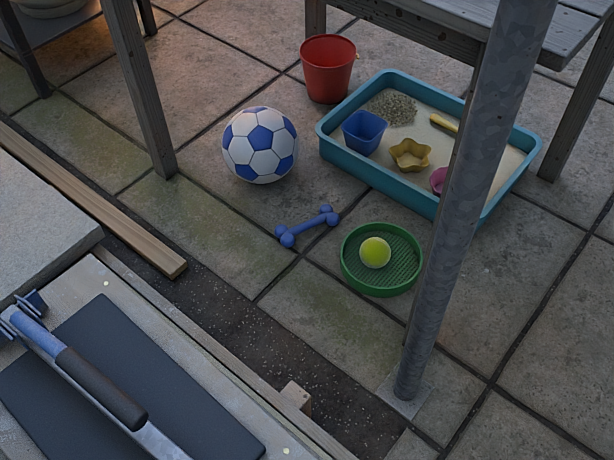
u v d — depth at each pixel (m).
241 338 1.120
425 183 1.304
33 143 1.478
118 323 0.937
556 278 1.192
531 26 0.425
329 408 1.030
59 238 1.045
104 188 1.369
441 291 0.725
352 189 1.350
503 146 0.530
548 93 1.557
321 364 1.083
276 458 0.819
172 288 1.194
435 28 0.604
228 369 0.950
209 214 1.310
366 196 1.337
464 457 0.968
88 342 0.916
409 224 1.282
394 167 1.342
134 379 0.876
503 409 1.017
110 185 1.373
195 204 1.329
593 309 1.140
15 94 1.594
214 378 0.896
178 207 1.325
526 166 1.269
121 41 1.075
